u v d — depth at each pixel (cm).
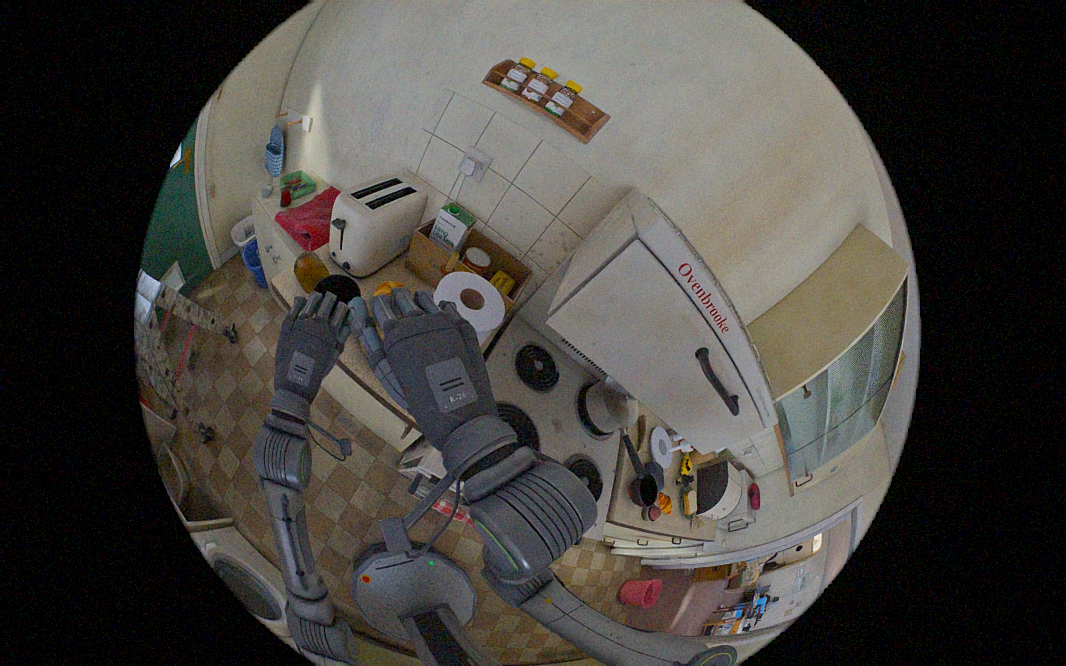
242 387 63.7
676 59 22.2
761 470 101.9
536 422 62.9
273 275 71.9
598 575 115.7
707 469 89.6
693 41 15.4
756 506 76.8
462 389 18.8
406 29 25.1
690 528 69.7
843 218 19.0
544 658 51.5
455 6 19.7
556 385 73.4
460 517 49.6
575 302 32.5
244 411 59.7
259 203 46.3
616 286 29.0
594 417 69.2
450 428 17.1
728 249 48.4
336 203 37.9
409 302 21.9
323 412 93.2
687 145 37.3
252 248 76.8
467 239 70.6
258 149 49.1
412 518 12.7
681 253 23.3
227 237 63.8
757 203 37.0
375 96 44.9
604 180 51.1
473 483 14.3
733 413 29.3
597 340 35.2
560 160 50.6
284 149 62.5
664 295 27.2
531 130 47.7
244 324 75.9
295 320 23.5
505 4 19.8
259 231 55.1
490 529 11.4
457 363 19.7
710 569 137.8
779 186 30.3
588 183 52.4
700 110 29.7
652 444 81.2
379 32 23.6
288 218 50.1
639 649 9.1
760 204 36.6
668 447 86.9
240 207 63.5
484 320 38.9
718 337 28.0
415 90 43.5
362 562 52.0
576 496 13.8
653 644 9.0
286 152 63.9
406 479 102.3
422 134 53.4
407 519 12.5
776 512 71.6
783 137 20.7
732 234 45.5
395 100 46.1
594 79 34.2
